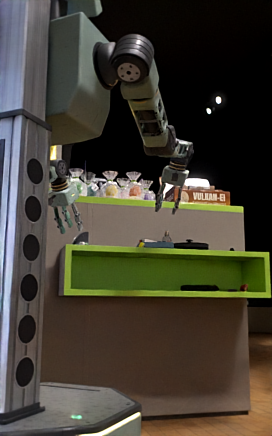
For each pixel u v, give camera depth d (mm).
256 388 2552
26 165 961
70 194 1659
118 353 1854
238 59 7415
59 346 1800
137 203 1991
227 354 1972
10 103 999
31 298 946
